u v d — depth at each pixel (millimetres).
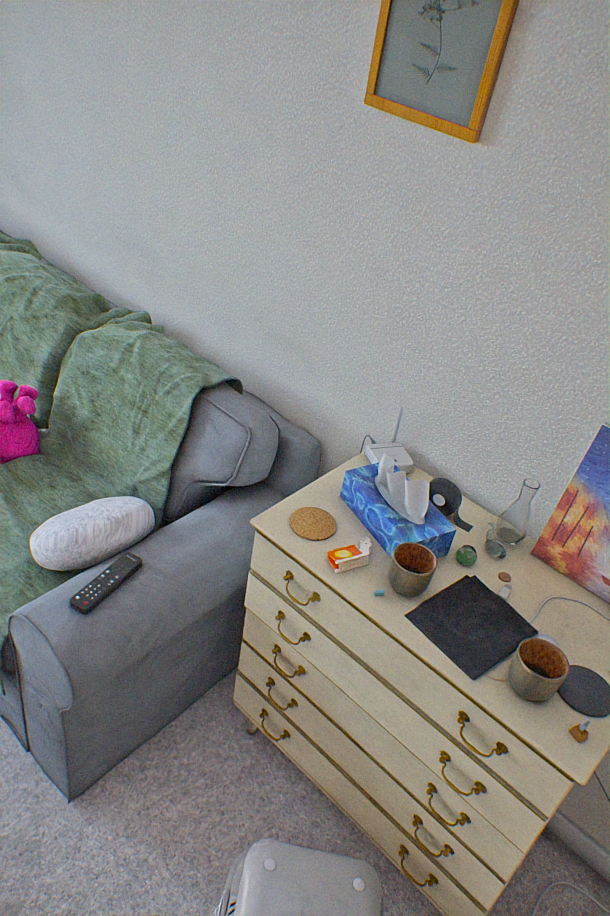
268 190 1769
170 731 2028
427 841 1572
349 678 1520
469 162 1403
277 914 1454
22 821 1815
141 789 1902
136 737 1934
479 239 1447
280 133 1679
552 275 1378
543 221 1352
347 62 1499
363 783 1658
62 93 2162
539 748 1220
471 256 1472
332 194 1645
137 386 1922
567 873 1896
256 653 1764
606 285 1321
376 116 1499
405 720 1444
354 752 1634
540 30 1243
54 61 2129
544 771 1242
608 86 1207
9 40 2232
